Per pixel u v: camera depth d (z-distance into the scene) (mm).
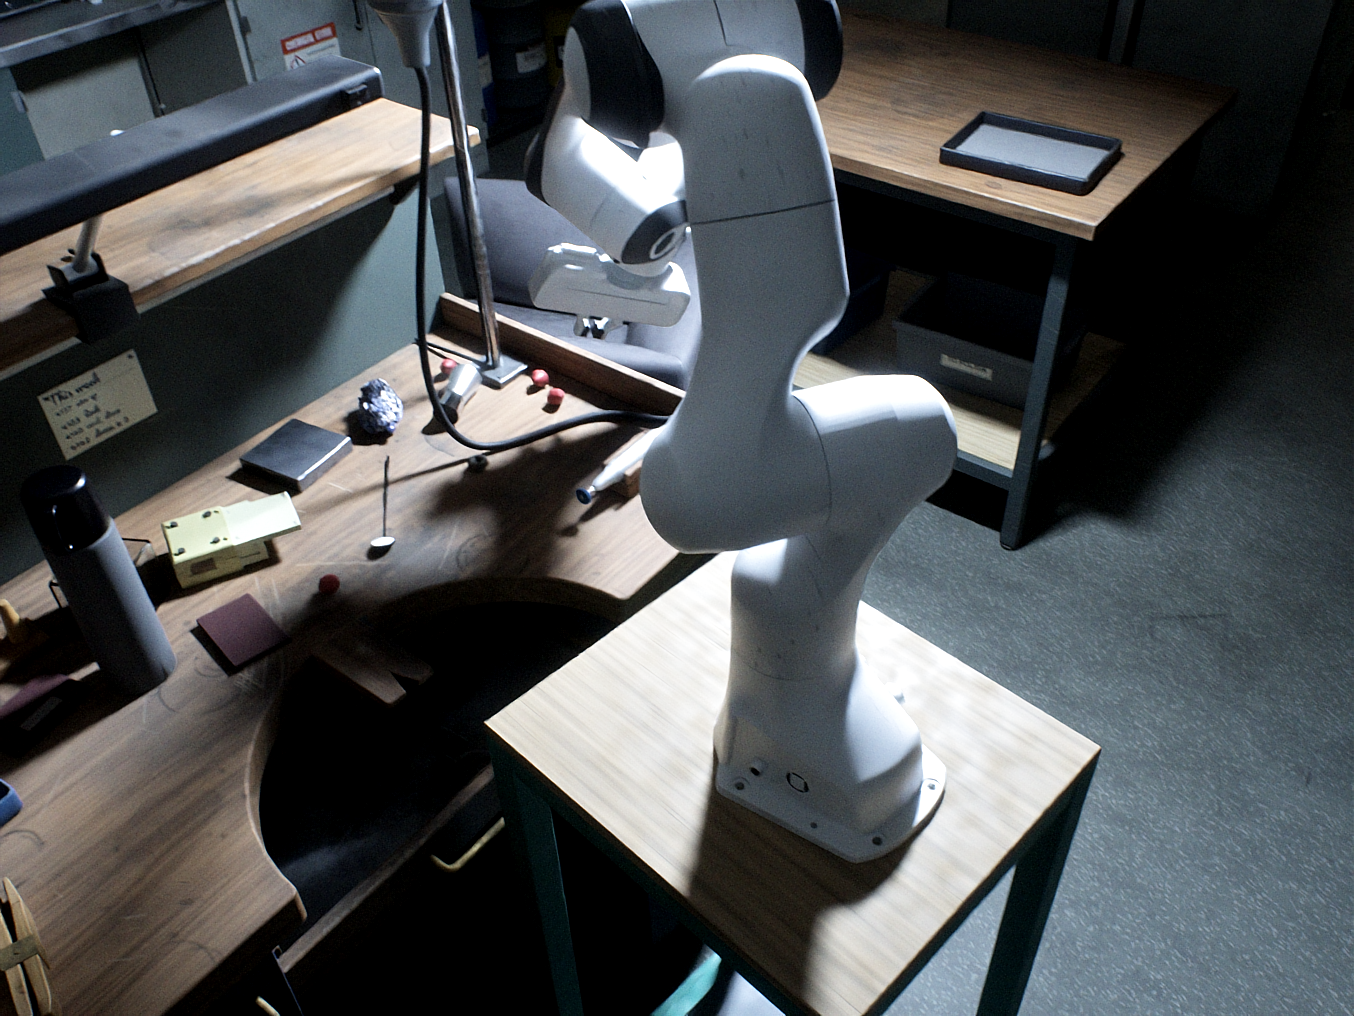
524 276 2683
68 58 3618
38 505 1082
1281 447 3045
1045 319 2381
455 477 1509
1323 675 2457
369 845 1362
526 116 4713
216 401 1517
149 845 1099
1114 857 2139
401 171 1457
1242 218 3816
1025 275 3744
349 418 1612
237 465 1537
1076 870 2120
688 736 1146
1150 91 2646
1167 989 1948
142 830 1112
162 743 1190
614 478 1446
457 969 1865
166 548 1416
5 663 1254
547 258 1408
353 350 1670
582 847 1842
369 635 1301
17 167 3044
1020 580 2690
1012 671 2482
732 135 820
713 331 872
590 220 1279
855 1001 940
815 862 1037
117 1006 981
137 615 1194
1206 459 3014
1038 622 2589
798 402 899
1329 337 3436
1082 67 2765
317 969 1223
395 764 1450
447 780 1430
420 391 1658
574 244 2611
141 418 1437
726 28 873
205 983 1005
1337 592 2641
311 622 1316
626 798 1092
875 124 2536
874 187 2471
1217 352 3387
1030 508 2881
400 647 1286
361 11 3647
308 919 1292
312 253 1550
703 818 1074
